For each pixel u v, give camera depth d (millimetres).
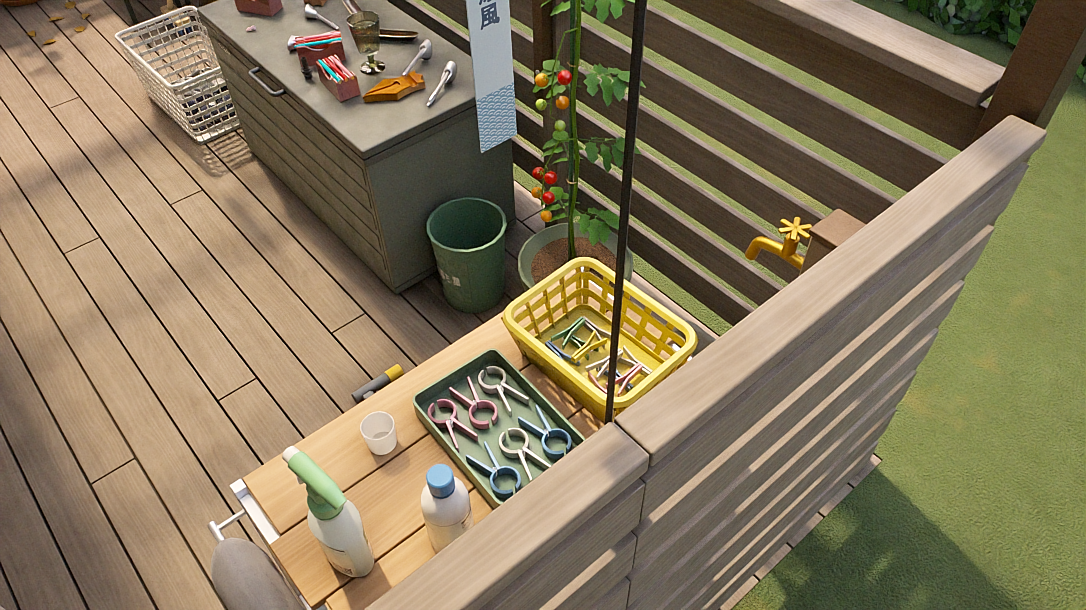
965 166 1165
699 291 2264
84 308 2465
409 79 2228
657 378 1059
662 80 1948
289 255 2600
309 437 1111
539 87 1856
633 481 870
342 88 2168
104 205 2778
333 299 2470
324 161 2336
